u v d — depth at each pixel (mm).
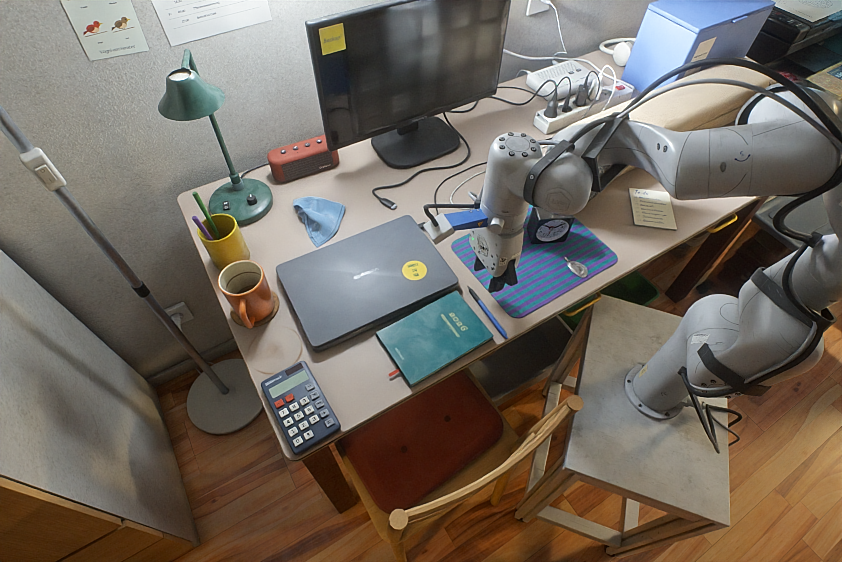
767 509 1388
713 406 962
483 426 1043
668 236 1044
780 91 545
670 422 951
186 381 1605
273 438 1493
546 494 1092
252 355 852
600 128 647
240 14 929
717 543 1332
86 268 1146
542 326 1726
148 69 911
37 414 833
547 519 1243
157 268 1261
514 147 633
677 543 1331
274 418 782
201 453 1461
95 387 1124
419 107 1123
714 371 680
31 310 991
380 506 949
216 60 967
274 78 1060
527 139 644
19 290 981
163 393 1577
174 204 1152
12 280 971
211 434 1498
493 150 639
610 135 617
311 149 1103
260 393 808
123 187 1052
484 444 1023
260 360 846
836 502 1401
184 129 1033
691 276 1707
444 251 1007
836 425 1545
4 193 929
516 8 1282
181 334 1228
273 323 893
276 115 1128
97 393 1119
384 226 1015
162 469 1297
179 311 1400
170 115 762
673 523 966
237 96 1044
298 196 1102
